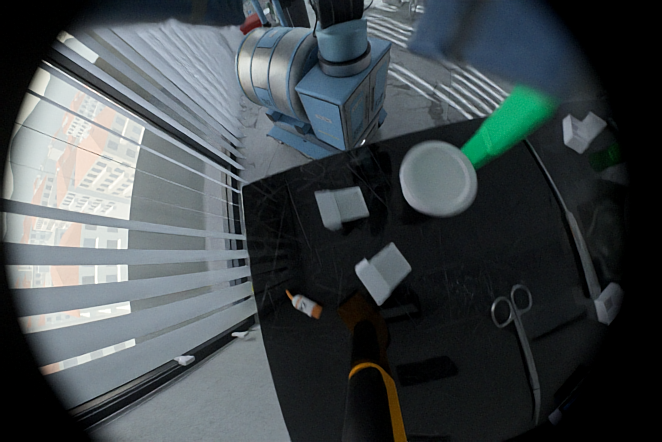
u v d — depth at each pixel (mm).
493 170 135
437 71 1059
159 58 585
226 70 1265
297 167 187
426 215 146
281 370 152
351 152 175
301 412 138
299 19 1141
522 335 99
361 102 606
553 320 94
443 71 1046
